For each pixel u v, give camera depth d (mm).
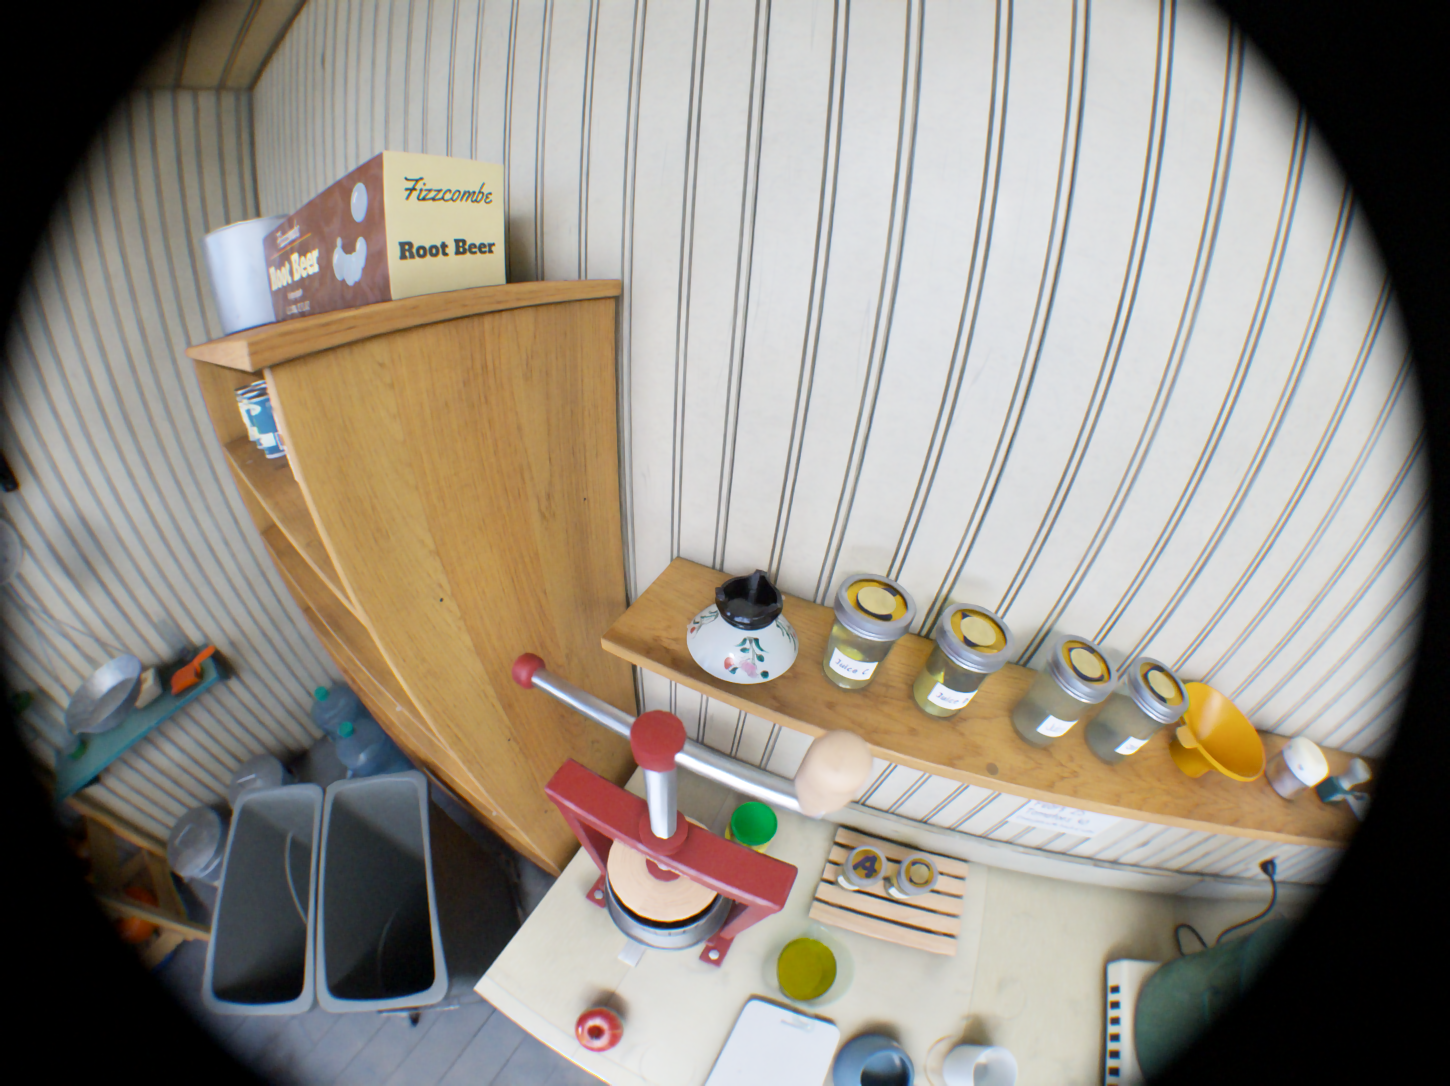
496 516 362
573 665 551
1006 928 479
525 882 1151
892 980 439
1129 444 269
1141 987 263
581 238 412
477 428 315
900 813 648
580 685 581
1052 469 316
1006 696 375
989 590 397
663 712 230
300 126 508
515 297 296
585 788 358
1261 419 187
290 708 1277
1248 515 220
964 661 309
